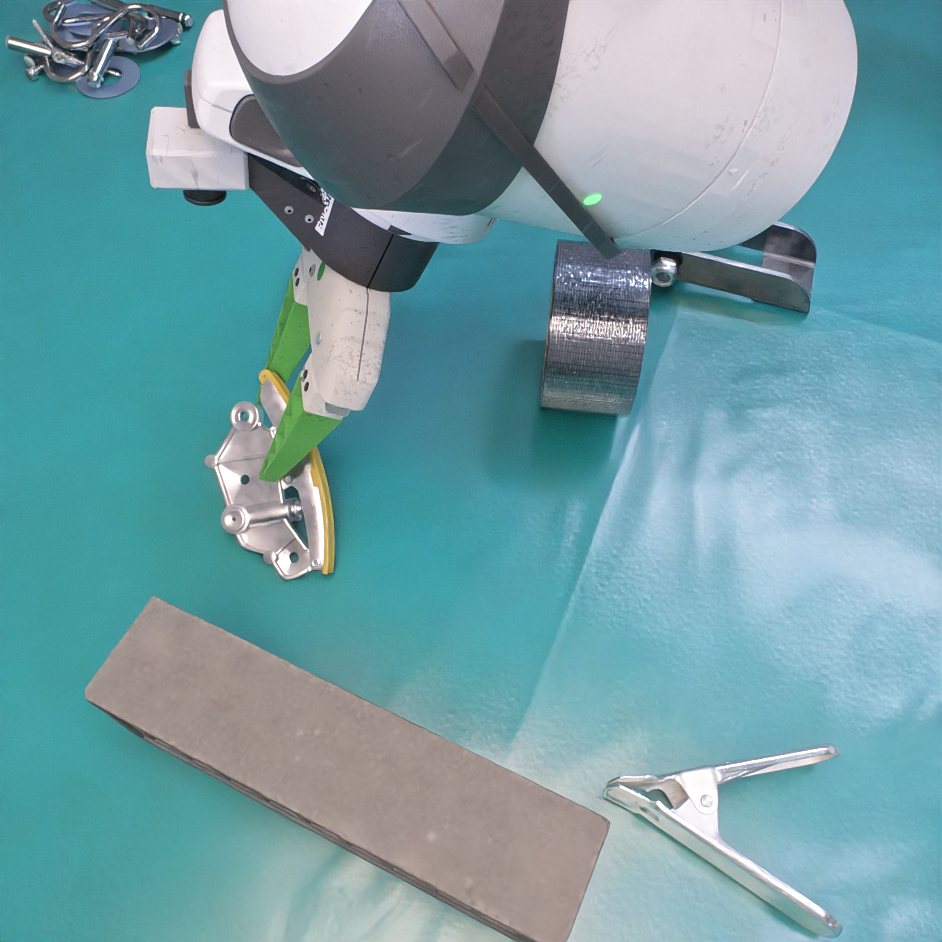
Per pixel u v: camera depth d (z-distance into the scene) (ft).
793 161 0.763
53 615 1.410
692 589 1.438
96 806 1.253
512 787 1.067
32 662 1.368
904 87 2.166
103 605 1.420
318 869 1.210
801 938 1.166
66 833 1.234
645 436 1.601
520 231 1.886
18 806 1.253
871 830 1.239
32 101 2.126
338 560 1.465
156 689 1.132
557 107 0.577
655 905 1.188
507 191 0.648
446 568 1.457
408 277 1.181
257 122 0.947
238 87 0.917
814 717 1.326
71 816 1.246
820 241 1.873
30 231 1.883
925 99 2.141
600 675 1.360
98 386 1.659
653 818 1.192
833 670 1.365
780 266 1.815
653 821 1.216
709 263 1.718
